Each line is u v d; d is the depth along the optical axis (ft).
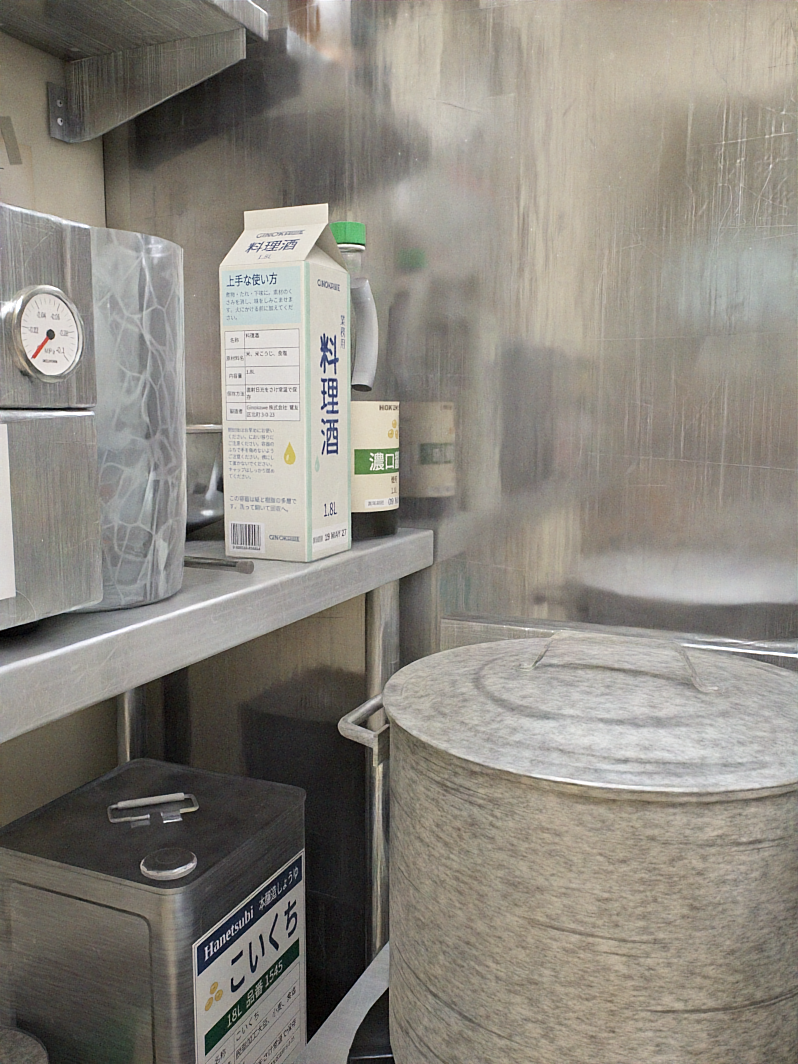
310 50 3.320
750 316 2.835
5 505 1.561
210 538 3.080
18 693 1.578
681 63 2.829
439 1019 1.987
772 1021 1.803
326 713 3.625
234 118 3.478
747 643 2.953
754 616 2.934
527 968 1.817
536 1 2.982
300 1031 3.321
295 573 2.441
